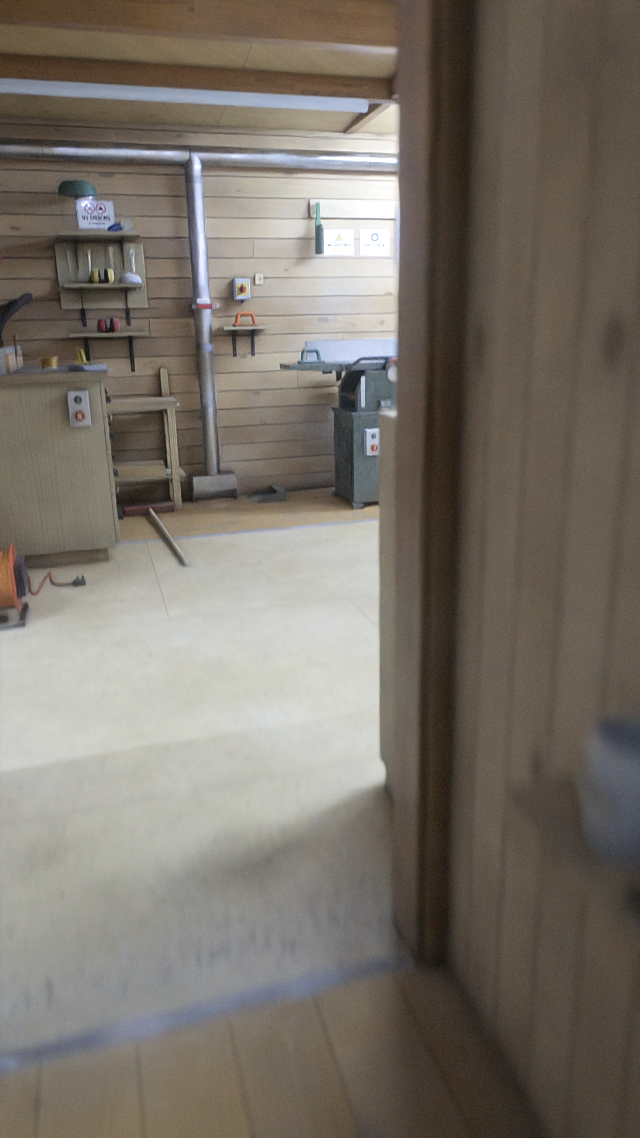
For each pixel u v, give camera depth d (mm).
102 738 2165
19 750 2115
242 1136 1097
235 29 3142
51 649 2779
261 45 3622
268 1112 1129
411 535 1186
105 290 4676
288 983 1344
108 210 4577
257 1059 1210
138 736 2171
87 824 1791
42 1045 1241
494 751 1109
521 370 936
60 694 2434
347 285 5086
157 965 1391
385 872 1611
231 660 2651
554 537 904
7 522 3631
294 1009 1295
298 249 4938
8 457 3554
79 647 2791
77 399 3515
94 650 2761
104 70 3705
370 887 1569
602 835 695
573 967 965
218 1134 1100
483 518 1069
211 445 4994
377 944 1426
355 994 1321
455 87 977
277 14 3169
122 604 3217
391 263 5127
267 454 5247
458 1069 1186
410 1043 1230
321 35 3235
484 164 970
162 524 4390
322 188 4878
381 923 1475
